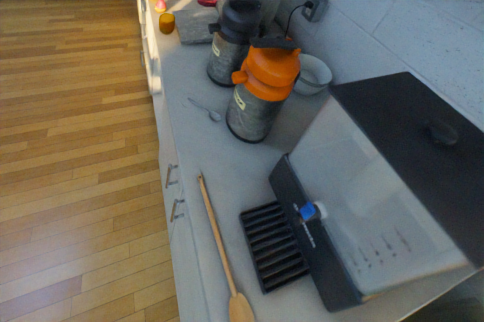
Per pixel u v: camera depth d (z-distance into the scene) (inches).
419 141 16.04
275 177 26.15
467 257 11.41
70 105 68.52
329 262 19.45
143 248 46.65
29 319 38.36
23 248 44.60
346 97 18.32
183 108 33.96
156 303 41.33
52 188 52.46
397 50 31.47
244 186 27.01
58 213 49.23
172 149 36.85
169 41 44.90
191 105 34.51
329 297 19.62
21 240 45.41
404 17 30.51
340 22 39.52
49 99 69.18
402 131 16.50
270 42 24.66
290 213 23.96
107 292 41.63
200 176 27.00
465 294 26.10
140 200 52.73
